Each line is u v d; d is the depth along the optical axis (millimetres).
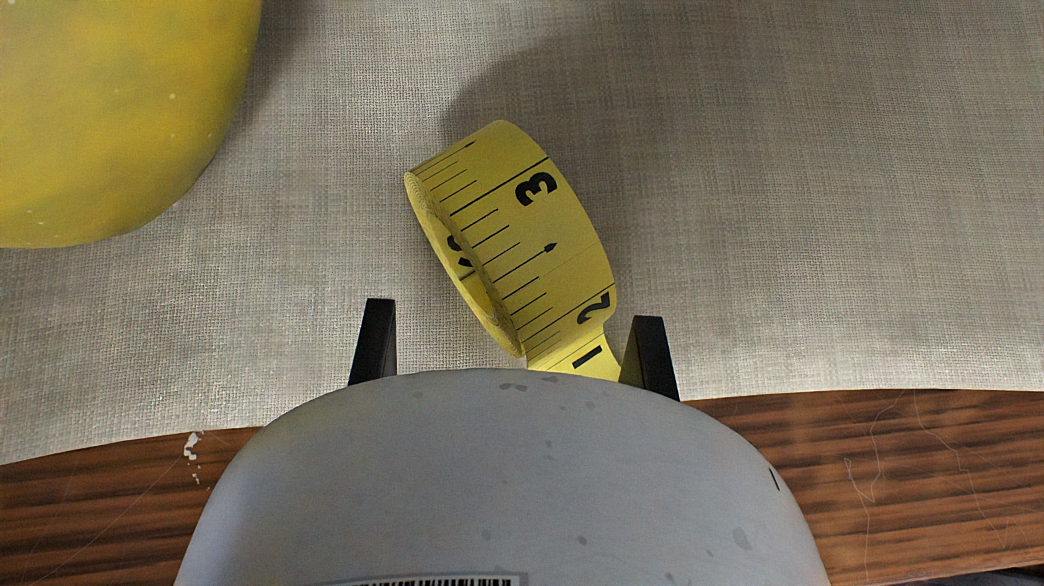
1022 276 172
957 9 188
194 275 157
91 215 129
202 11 117
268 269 158
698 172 172
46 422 148
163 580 144
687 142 173
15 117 112
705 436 86
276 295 157
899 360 165
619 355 160
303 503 75
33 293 153
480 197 125
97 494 147
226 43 123
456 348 158
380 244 161
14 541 144
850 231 171
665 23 180
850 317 167
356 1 175
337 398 88
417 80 171
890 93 181
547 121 171
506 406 81
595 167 170
